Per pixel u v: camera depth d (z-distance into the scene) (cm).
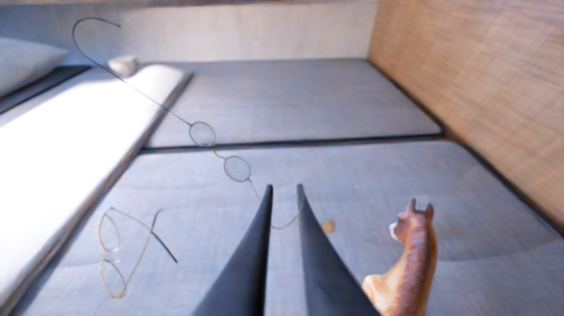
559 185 28.9
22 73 65.9
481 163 37.0
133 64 71.5
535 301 21.1
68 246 26.4
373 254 24.8
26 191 29.9
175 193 32.8
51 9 79.9
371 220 28.2
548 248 25.1
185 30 83.6
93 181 33.1
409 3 59.1
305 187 33.0
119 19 81.6
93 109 52.3
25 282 22.9
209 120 49.0
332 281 5.6
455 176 34.1
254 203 30.8
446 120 48.1
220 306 5.1
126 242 26.6
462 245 25.6
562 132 28.3
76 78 74.8
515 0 33.1
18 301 21.9
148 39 86.0
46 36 86.1
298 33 83.4
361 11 78.2
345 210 29.4
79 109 54.1
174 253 25.5
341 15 79.2
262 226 7.7
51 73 79.0
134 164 38.7
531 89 31.6
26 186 30.7
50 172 33.1
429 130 44.6
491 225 27.6
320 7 77.7
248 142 43.5
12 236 24.9
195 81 66.7
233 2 77.1
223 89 61.7
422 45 54.8
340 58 83.9
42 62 71.9
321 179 34.3
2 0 65.3
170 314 20.8
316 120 48.3
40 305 21.6
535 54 30.9
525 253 24.7
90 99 58.4
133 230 27.9
